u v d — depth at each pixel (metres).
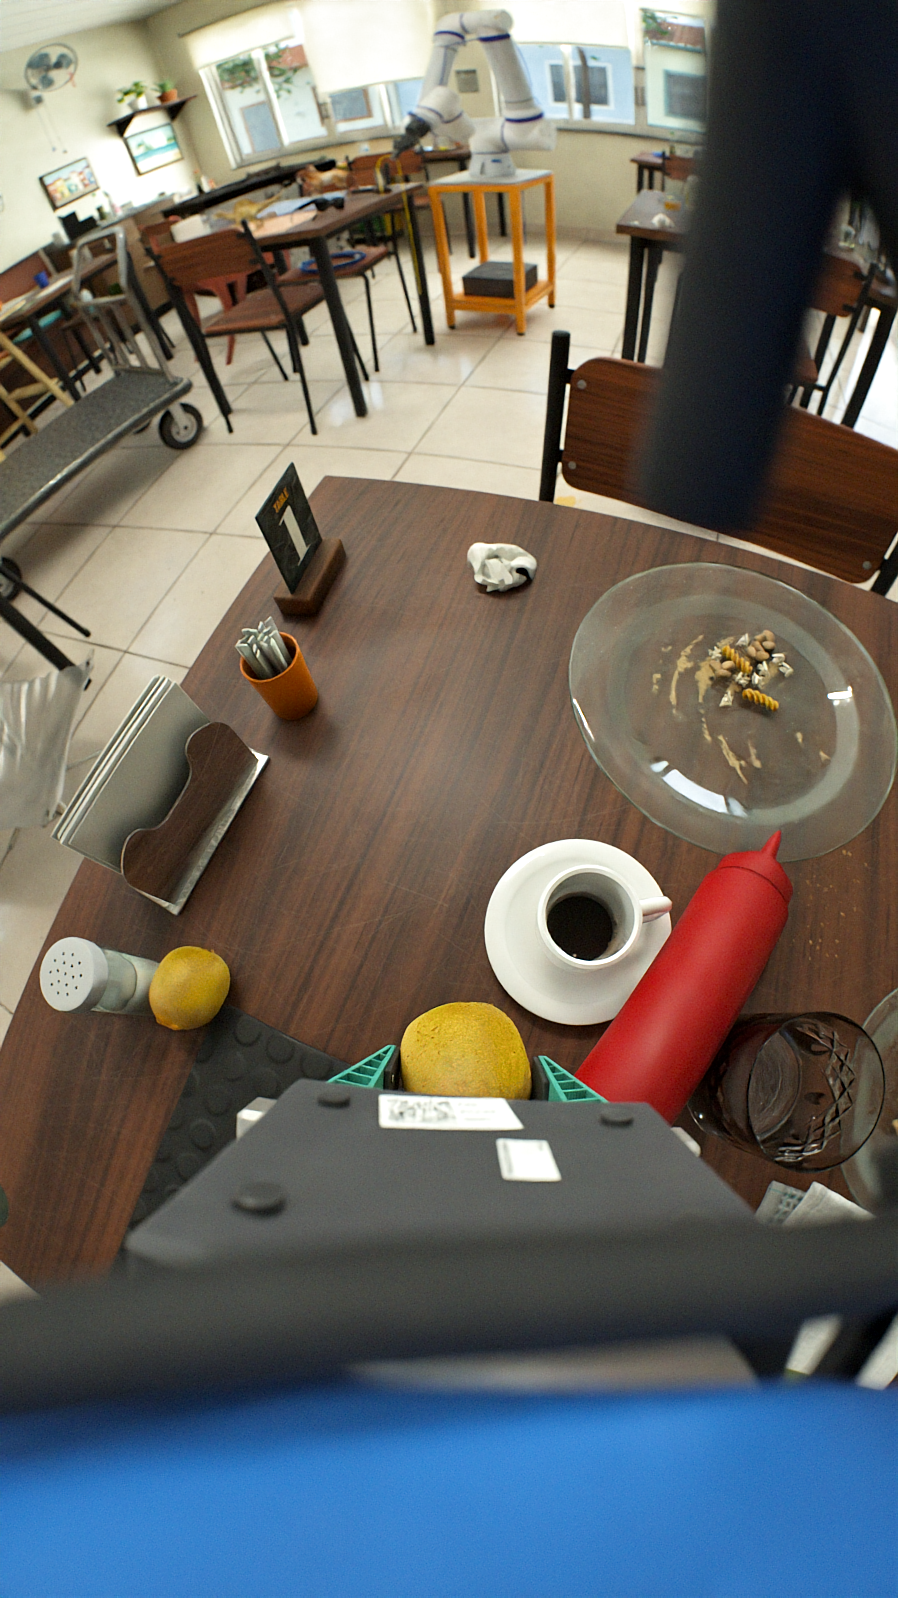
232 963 0.353
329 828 0.380
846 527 0.462
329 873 0.368
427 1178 0.065
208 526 1.698
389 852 0.367
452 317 2.032
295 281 1.683
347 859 0.370
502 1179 0.065
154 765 0.322
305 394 1.685
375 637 0.438
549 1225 0.053
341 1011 0.332
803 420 0.404
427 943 0.341
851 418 1.104
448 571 0.456
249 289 2.401
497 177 1.395
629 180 2.124
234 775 0.383
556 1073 0.171
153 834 0.325
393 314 2.260
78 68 1.024
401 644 0.432
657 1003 0.247
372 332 1.834
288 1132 0.076
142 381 1.771
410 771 0.388
